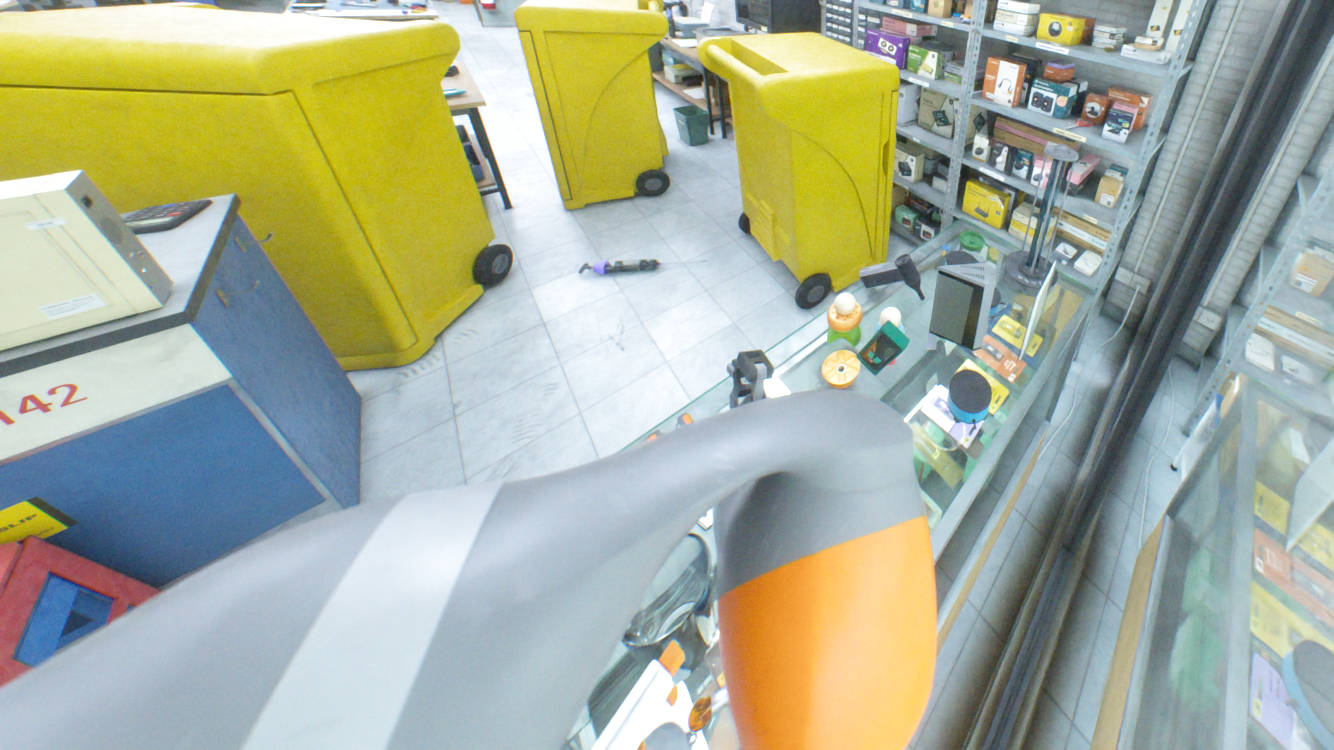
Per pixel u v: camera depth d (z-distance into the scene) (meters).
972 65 2.011
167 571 0.979
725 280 2.261
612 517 0.192
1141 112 1.872
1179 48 1.440
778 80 1.568
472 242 1.942
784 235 2.100
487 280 1.992
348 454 1.300
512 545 0.175
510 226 2.445
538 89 2.319
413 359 1.659
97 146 1.180
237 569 0.150
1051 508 1.469
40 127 1.138
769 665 0.200
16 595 0.754
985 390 0.815
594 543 0.183
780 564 0.221
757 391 0.423
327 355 1.399
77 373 0.815
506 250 2.094
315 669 0.134
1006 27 1.906
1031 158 2.021
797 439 0.244
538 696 0.154
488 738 0.143
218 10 1.502
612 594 0.178
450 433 1.460
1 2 2.781
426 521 0.174
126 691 0.121
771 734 0.189
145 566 0.952
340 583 0.149
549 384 1.652
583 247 2.360
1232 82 1.732
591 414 1.570
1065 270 1.975
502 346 1.772
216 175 1.266
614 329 1.909
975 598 1.236
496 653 0.152
